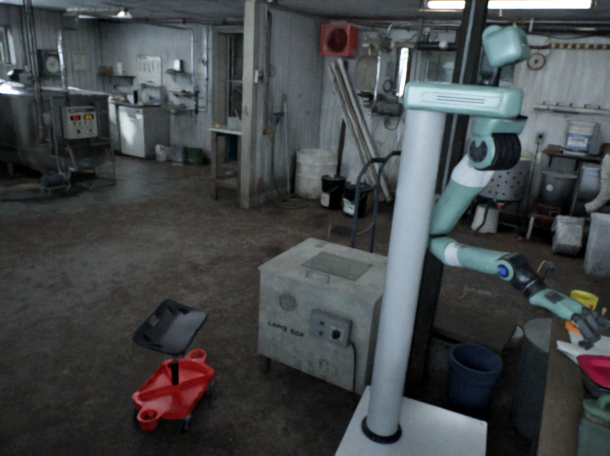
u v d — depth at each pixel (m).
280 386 2.473
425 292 2.411
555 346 1.485
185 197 5.772
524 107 5.231
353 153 6.301
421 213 1.470
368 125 6.143
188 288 3.472
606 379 1.180
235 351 2.749
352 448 1.705
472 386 2.311
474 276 4.009
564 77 4.972
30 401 2.256
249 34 4.876
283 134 5.781
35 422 2.131
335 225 5.090
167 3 5.565
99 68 8.247
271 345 2.478
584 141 4.795
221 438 2.107
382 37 5.617
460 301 3.543
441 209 1.547
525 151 4.843
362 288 2.210
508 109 1.257
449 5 3.713
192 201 5.626
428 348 2.530
